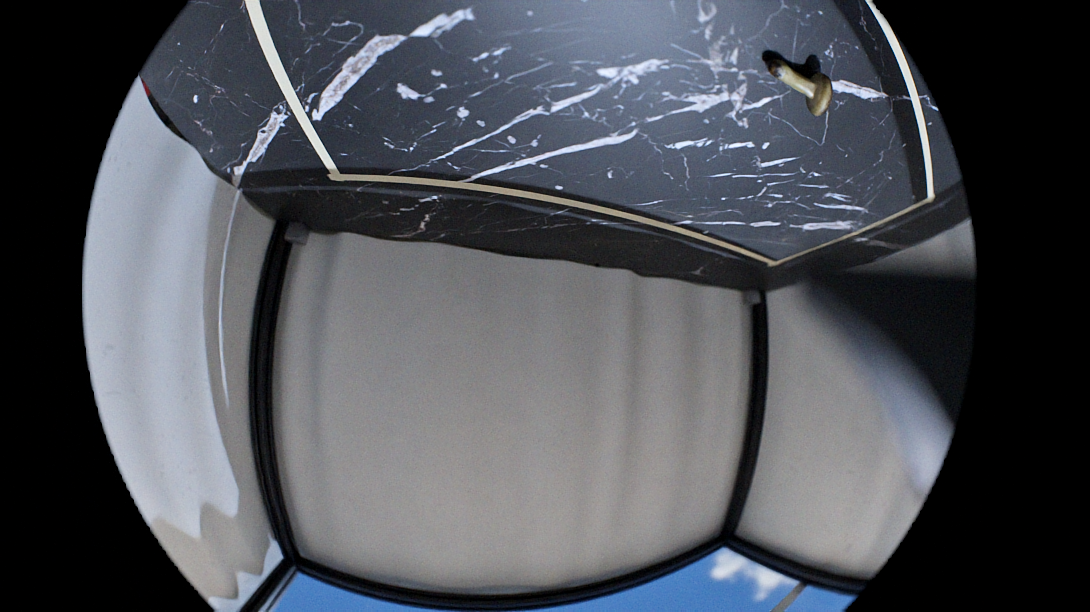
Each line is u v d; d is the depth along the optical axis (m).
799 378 0.485
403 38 0.123
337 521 0.352
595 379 0.540
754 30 0.077
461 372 0.488
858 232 0.225
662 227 0.377
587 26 0.117
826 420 0.366
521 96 0.184
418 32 0.120
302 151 0.224
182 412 0.143
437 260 0.509
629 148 0.231
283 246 0.403
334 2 0.075
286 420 0.378
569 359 0.529
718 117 0.165
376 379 0.457
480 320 0.519
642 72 0.146
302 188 0.302
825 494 0.265
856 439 0.245
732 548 0.427
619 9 0.100
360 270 0.477
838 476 0.252
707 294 0.647
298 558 0.264
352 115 0.190
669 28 0.104
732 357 0.617
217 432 0.213
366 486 0.400
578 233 0.433
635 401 0.554
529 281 0.560
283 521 0.281
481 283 0.532
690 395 0.576
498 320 0.535
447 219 0.414
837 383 0.364
